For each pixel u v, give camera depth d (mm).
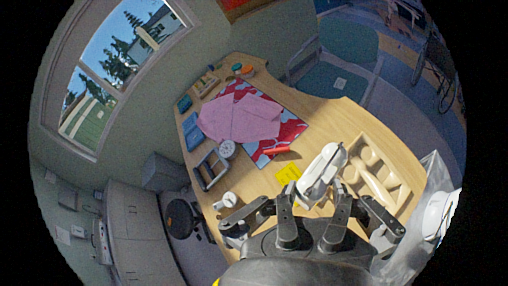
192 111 819
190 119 744
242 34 983
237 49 1069
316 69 907
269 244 61
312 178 127
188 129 706
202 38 850
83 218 505
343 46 662
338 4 2039
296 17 1048
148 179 1070
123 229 775
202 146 622
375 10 1543
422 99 557
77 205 505
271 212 113
